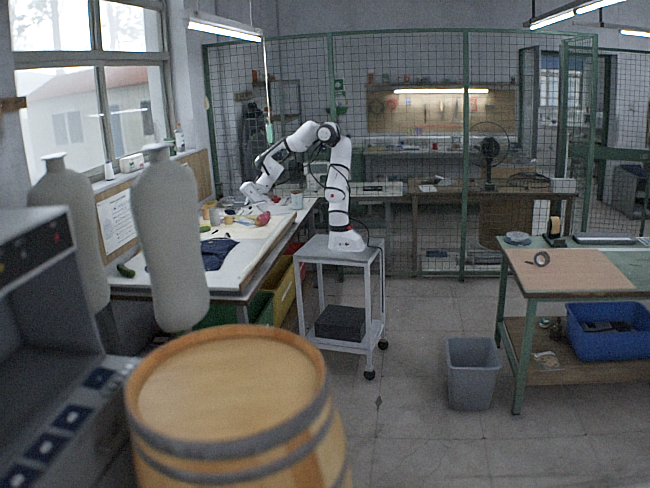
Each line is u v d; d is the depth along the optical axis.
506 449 2.168
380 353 3.091
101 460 1.285
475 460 2.122
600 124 8.249
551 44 5.535
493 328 3.294
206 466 1.054
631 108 5.605
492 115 5.959
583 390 2.527
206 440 1.045
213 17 2.319
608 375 2.290
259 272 2.458
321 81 6.134
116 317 2.599
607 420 2.255
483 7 5.510
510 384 2.666
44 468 1.056
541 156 8.576
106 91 2.676
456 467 2.092
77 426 1.230
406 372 2.869
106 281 1.981
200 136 3.753
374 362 2.995
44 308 1.551
